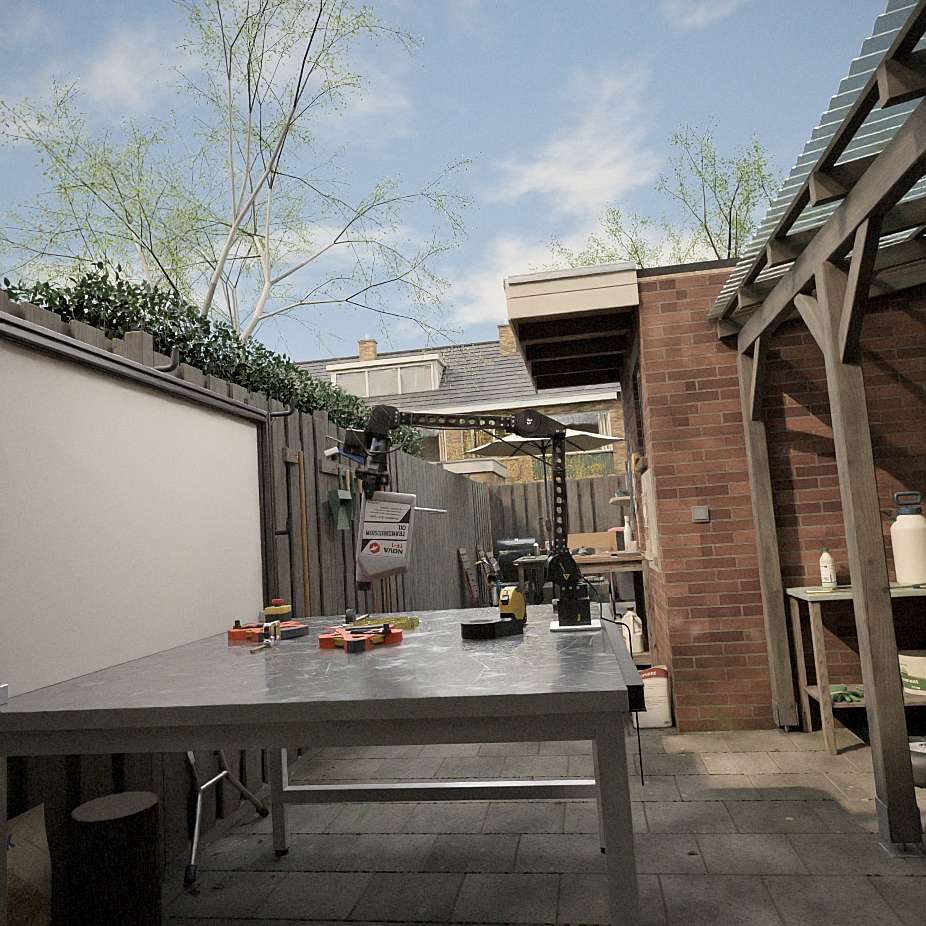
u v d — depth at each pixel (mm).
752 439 3709
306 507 3913
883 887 2075
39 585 1558
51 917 1920
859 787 2829
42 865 1757
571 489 11105
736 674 3707
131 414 1941
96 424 1792
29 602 1525
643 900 2092
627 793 1159
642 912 2028
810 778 2959
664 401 3886
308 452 4005
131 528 1901
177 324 3261
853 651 3627
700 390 3862
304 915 2136
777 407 3790
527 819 2734
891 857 2249
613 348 5060
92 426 1776
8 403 1512
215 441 2398
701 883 2168
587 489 11065
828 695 3244
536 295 4044
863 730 3499
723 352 3860
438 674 1398
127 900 1896
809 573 3693
